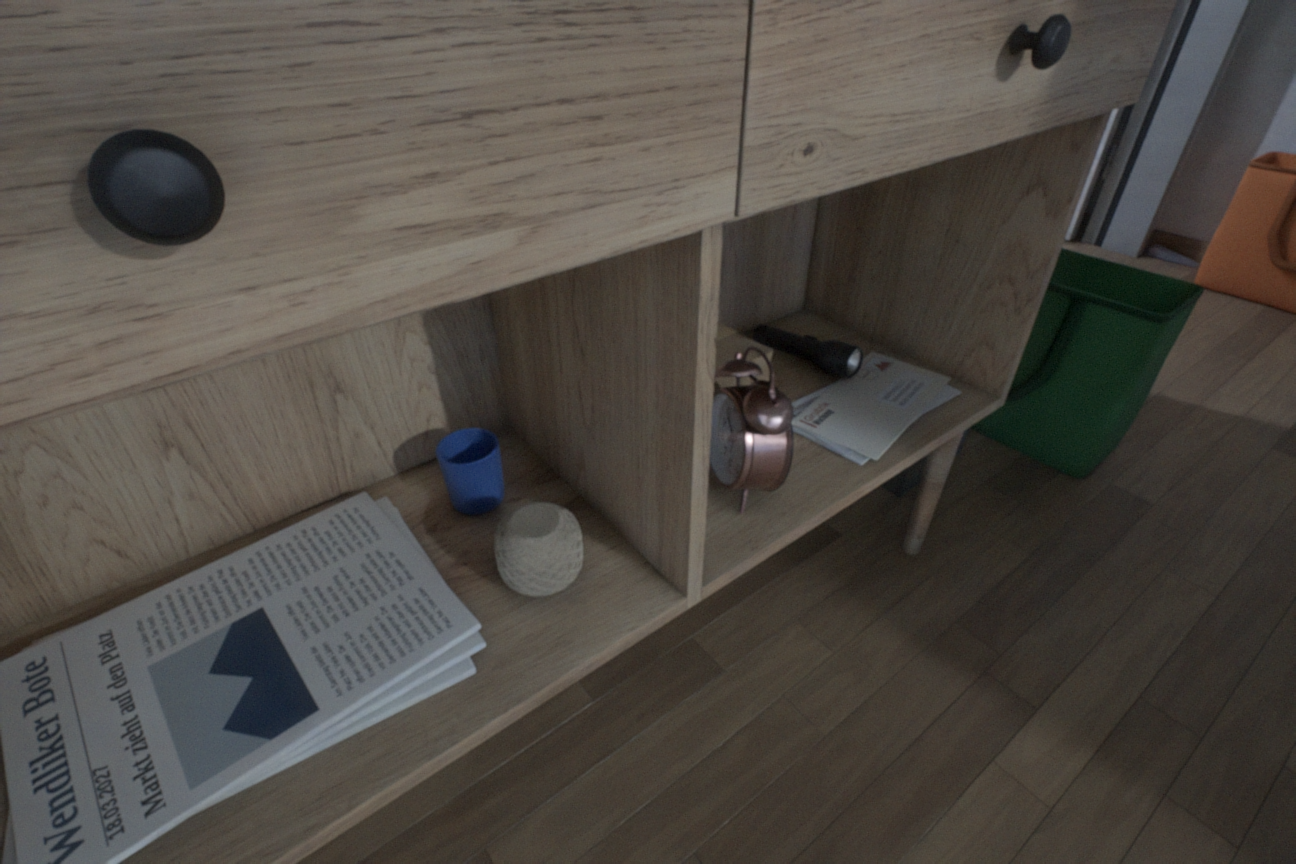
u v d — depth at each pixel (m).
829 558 1.048
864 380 0.896
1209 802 0.745
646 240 0.361
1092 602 0.972
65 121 0.202
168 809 0.447
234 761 0.473
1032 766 0.780
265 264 0.253
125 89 0.207
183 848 0.446
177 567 0.650
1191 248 1.982
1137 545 1.062
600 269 0.523
